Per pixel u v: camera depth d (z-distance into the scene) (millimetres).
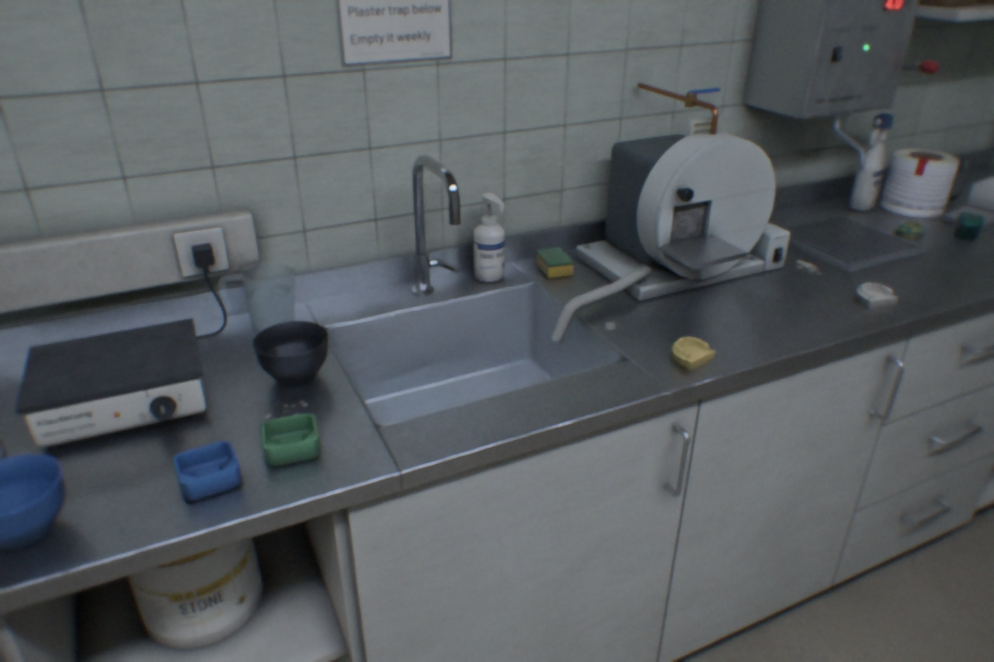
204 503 1005
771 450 1495
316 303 1532
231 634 1308
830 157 2059
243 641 1300
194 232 1338
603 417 1201
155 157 1305
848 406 1550
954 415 1776
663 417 1299
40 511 904
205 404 1168
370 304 1529
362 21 1355
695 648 1719
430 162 1357
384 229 1560
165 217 1356
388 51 1399
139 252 1319
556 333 1467
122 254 1308
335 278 1546
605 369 1309
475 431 1149
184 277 1374
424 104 1478
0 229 1249
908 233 1856
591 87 1628
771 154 1955
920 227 1849
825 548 1785
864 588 2015
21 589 882
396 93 1444
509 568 1295
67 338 1363
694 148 1441
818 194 2086
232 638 1305
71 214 1286
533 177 1664
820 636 1879
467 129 1543
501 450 1132
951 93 2164
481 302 1578
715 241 1506
